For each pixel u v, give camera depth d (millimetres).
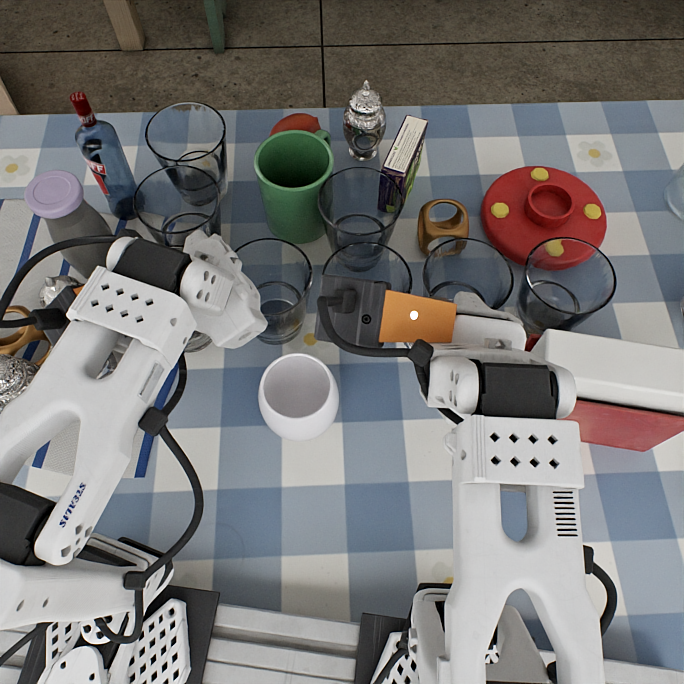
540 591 235
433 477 546
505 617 332
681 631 492
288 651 447
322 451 555
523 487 270
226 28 1929
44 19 1939
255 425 566
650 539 524
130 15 1768
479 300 383
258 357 597
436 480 544
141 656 423
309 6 1982
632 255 656
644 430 506
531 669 286
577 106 755
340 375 589
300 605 497
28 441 268
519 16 1971
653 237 667
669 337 612
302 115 651
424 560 514
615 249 659
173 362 295
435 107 751
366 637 446
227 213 675
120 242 300
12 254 647
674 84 1838
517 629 320
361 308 301
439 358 286
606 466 552
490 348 304
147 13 1958
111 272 288
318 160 626
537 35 1930
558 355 464
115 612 319
